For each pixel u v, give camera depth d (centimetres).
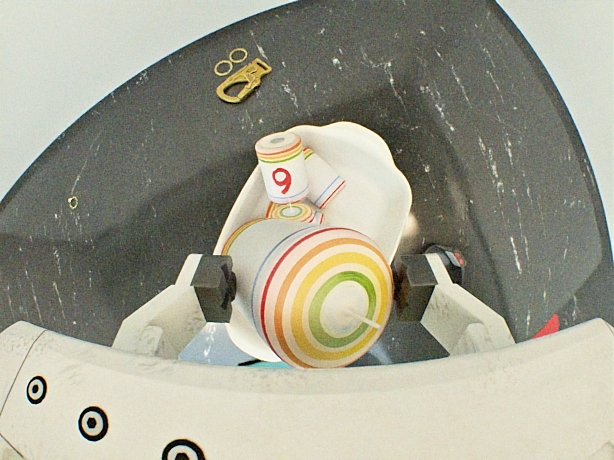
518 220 40.7
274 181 30.6
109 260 39.9
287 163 29.2
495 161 40.8
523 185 40.9
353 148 34.4
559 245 40.8
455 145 40.8
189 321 8.5
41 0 13.8
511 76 41.2
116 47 31.6
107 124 40.3
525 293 40.6
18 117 27.7
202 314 9.0
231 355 40.0
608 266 41.1
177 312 7.9
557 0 25.5
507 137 41.0
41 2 14.1
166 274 40.0
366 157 34.8
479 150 40.8
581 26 24.3
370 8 41.1
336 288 8.4
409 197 33.3
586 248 40.9
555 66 38.4
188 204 40.2
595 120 34.7
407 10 41.2
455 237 40.6
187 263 9.1
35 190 39.9
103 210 40.0
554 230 40.8
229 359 39.9
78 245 39.9
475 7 41.5
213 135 40.4
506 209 40.7
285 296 7.8
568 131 41.4
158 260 40.0
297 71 40.7
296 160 29.6
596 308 40.9
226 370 5.2
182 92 40.5
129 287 39.9
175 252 40.1
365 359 40.1
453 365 5.1
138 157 40.2
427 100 40.8
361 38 40.9
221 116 40.5
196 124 40.4
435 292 8.3
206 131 40.4
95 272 39.9
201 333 40.0
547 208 40.9
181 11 32.3
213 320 9.3
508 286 40.6
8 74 19.2
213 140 40.4
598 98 30.9
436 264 9.0
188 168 40.3
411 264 9.1
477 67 41.1
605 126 32.4
